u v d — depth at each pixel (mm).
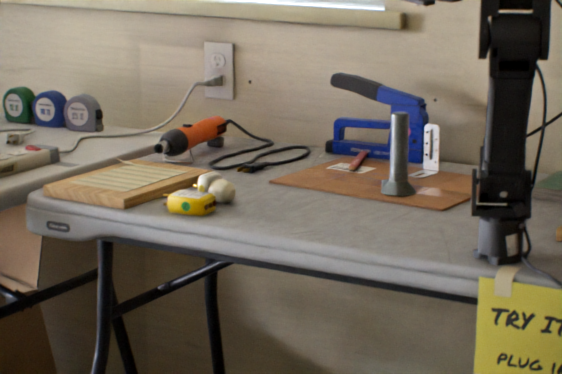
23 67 3014
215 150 2562
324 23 2577
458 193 2213
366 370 2719
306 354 2785
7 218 2860
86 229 2149
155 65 2828
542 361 1788
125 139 2663
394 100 2449
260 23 2677
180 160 2476
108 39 2877
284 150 2560
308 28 2624
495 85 1690
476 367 1835
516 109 1719
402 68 2539
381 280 1895
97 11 2877
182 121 2823
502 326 1808
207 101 2780
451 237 1968
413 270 1868
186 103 2808
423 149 2447
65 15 2923
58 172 2380
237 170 2365
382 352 2691
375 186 2260
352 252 1911
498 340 1814
